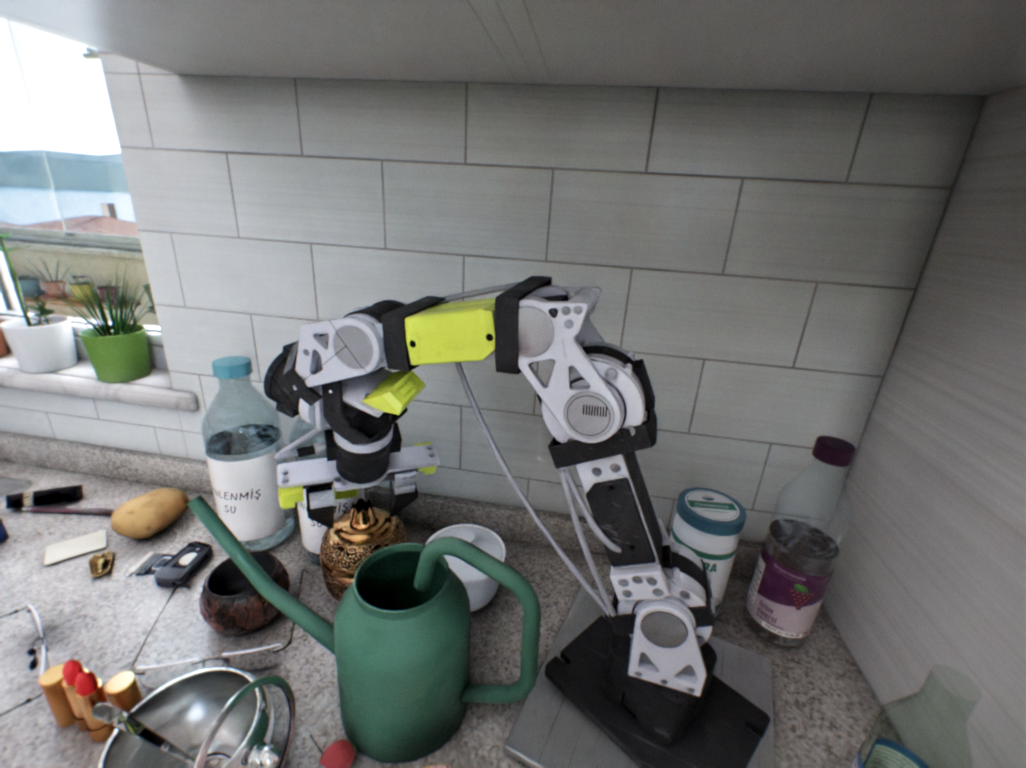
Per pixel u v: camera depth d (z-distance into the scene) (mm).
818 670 514
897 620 474
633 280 542
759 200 493
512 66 433
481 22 333
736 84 447
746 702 456
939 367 456
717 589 536
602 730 431
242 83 537
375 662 367
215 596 488
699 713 443
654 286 541
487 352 355
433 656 377
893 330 516
